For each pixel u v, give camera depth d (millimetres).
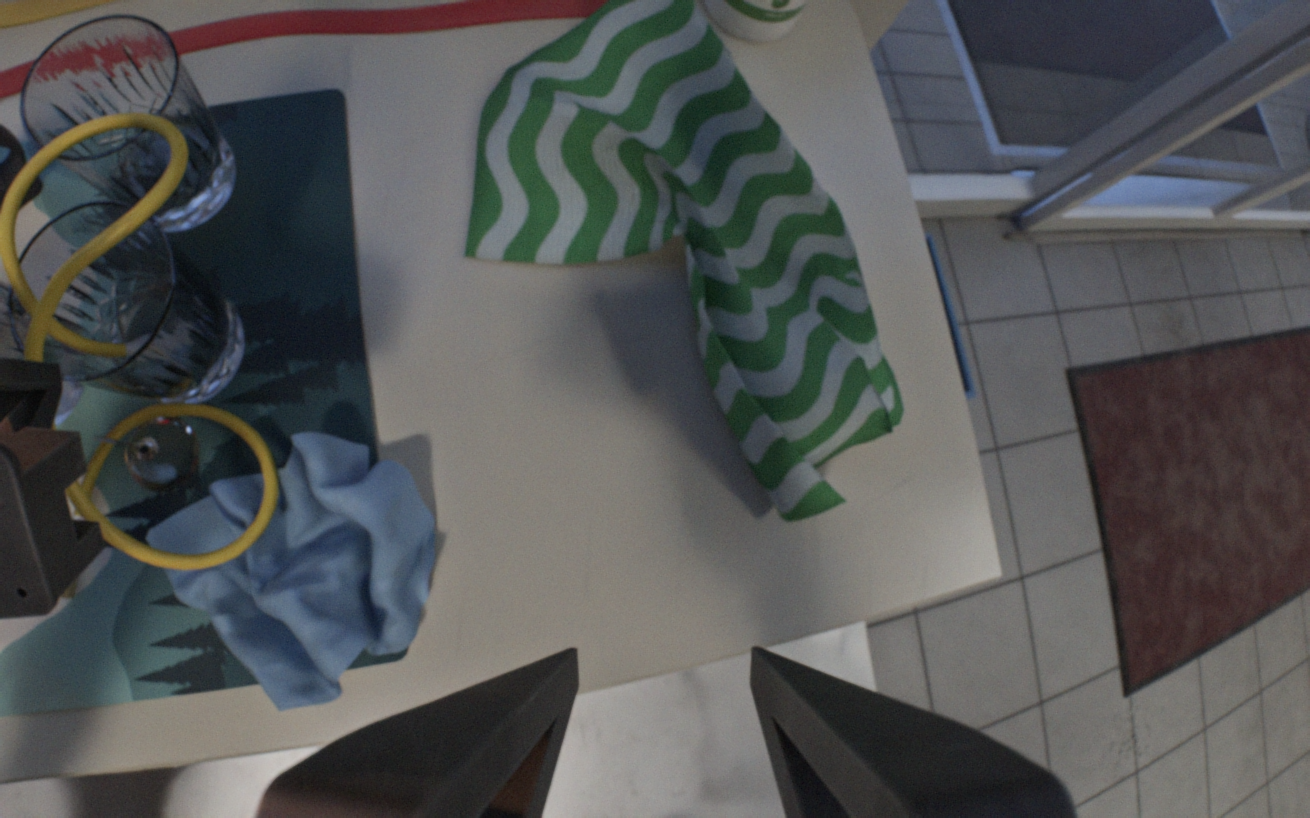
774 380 327
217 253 318
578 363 356
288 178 332
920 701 1273
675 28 363
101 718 274
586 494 346
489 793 82
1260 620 1543
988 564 393
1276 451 1646
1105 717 1371
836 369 329
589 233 365
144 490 293
